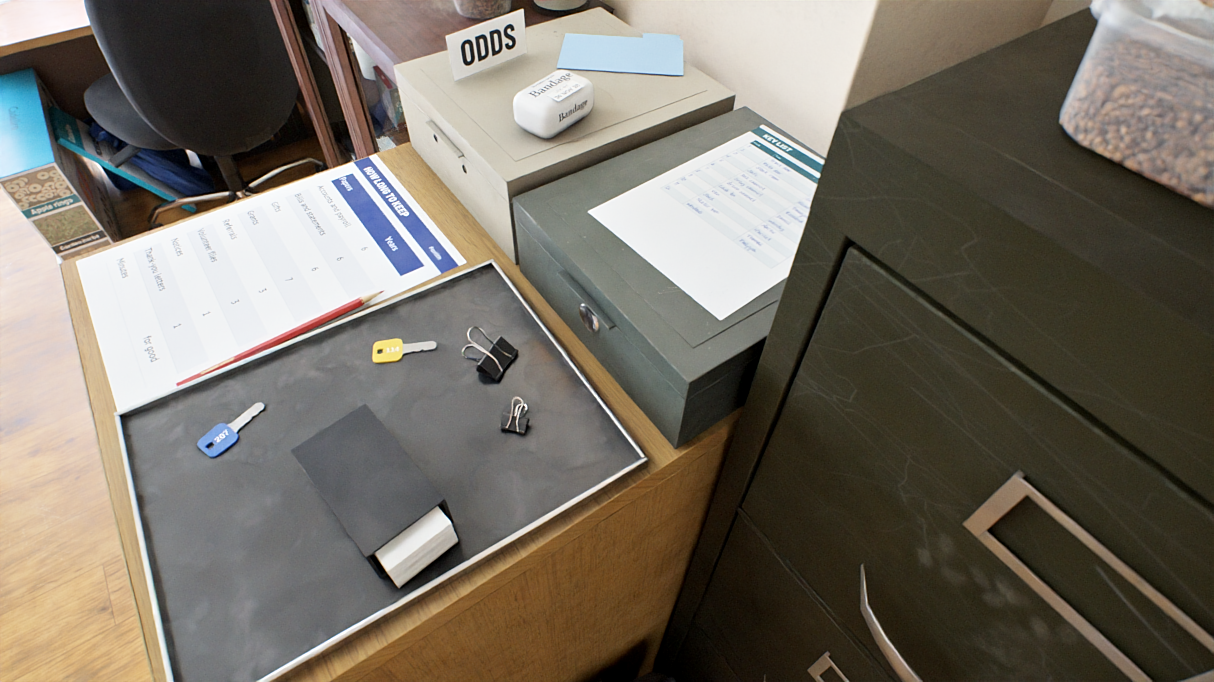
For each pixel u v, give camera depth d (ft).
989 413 0.952
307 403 1.608
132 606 4.603
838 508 1.384
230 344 1.743
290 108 6.080
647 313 1.475
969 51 2.202
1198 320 0.683
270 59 5.520
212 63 5.077
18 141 5.953
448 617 1.357
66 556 4.823
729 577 2.053
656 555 2.019
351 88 3.307
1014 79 1.014
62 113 6.618
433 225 2.077
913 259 0.941
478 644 1.579
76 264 1.932
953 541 1.133
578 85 1.829
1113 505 0.848
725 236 1.648
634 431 1.595
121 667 4.342
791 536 1.607
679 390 1.405
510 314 1.815
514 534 1.377
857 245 1.044
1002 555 1.032
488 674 1.792
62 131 6.328
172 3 4.576
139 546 1.341
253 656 1.229
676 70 2.123
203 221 2.068
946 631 1.257
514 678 1.979
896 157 0.891
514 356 1.705
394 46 2.338
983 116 0.939
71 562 4.795
